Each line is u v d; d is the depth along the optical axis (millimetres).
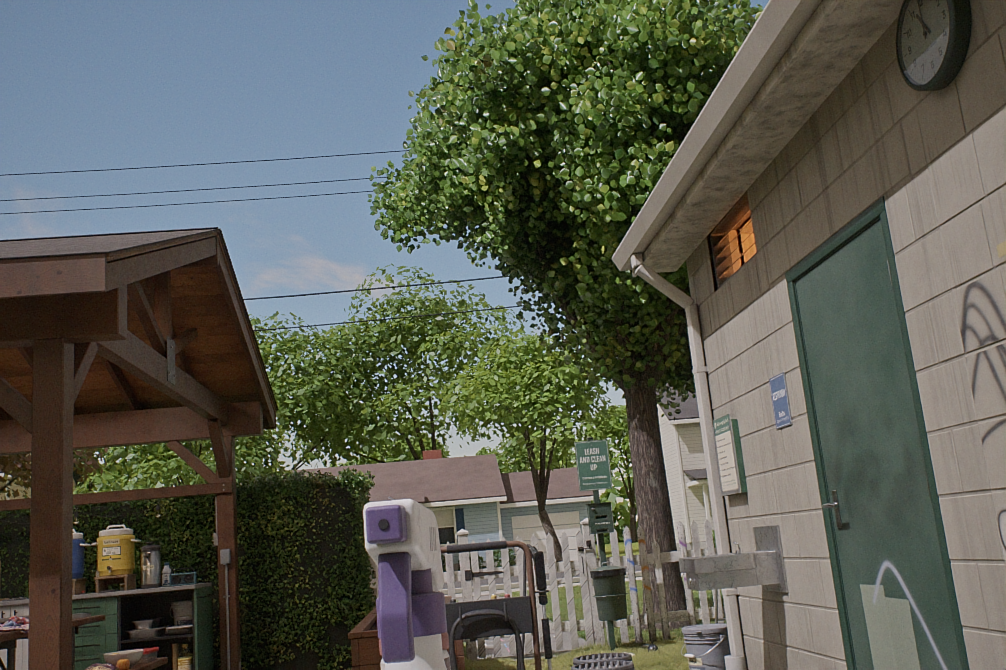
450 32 8669
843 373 3771
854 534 3775
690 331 5547
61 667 4213
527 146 8797
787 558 4470
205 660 7737
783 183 4195
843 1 3021
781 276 4302
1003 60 2616
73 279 4202
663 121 8050
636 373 10102
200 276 7117
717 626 6012
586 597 8599
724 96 3763
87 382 8125
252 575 8532
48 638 4225
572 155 8388
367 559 8699
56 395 4457
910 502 3319
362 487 9155
